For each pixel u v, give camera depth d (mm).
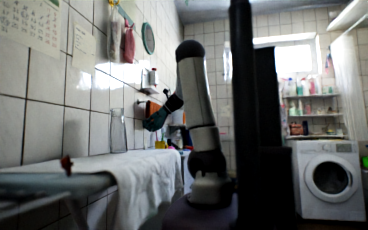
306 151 2353
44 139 709
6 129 587
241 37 453
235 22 462
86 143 920
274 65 530
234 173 2664
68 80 829
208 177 562
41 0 717
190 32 3307
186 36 3314
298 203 2392
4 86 586
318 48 2921
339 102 2767
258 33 3083
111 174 436
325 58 2859
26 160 642
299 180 2327
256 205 413
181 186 932
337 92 2785
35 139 675
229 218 477
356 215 2182
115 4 1160
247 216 414
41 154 695
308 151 2349
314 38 3021
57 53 777
